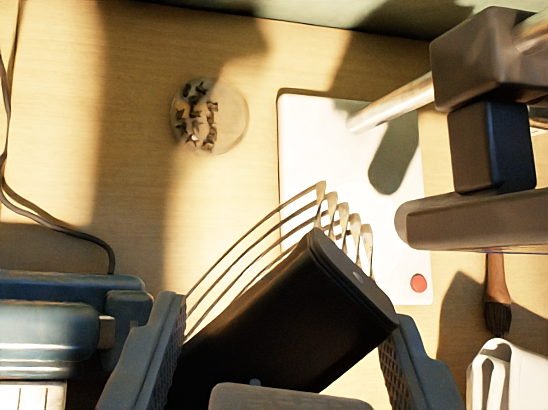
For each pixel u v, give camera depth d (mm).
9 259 461
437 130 601
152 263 490
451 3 547
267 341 167
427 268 533
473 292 568
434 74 396
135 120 516
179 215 506
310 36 586
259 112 551
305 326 164
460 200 371
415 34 619
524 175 349
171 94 531
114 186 497
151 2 554
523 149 353
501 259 564
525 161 351
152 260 491
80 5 527
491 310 549
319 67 580
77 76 511
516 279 585
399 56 610
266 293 169
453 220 275
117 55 525
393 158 551
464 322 558
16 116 488
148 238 494
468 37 364
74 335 356
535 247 256
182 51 544
